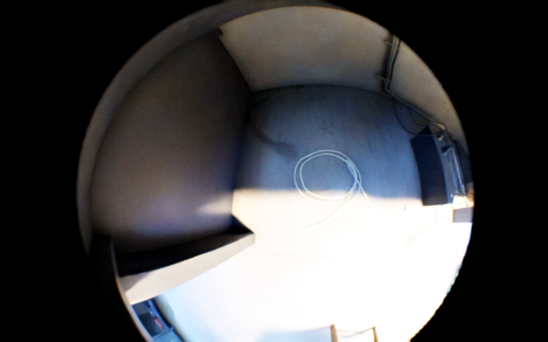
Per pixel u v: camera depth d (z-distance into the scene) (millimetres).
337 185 309
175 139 164
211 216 284
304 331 315
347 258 348
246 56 239
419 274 183
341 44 129
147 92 65
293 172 347
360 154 298
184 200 202
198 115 206
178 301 560
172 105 131
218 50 159
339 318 291
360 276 317
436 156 107
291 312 359
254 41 170
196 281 509
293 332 327
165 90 99
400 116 249
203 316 471
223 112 292
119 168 63
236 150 391
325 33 102
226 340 393
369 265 315
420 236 187
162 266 79
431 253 174
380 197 267
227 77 258
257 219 356
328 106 343
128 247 69
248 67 298
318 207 316
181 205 194
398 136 255
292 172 347
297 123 365
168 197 164
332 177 315
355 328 237
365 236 267
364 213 277
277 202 347
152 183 129
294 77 351
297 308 357
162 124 126
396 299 206
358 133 305
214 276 478
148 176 120
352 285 318
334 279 346
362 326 226
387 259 292
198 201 241
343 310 298
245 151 401
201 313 478
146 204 118
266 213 352
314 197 322
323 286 352
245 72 324
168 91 107
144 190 114
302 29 106
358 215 282
